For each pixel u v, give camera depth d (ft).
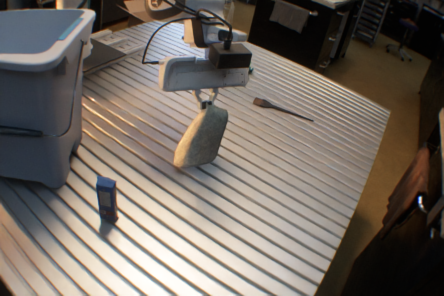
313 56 7.923
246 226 2.316
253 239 2.215
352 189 2.824
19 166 2.019
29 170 2.052
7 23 2.007
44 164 2.016
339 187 2.786
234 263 2.039
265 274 2.052
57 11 2.030
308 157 3.036
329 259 2.188
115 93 3.283
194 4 2.081
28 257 1.734
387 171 7.059
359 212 5.874
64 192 2.196
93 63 3.466
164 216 2.231
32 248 1.784
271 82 4.081
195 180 2.588
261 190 2.598
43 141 1.868
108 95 3.233
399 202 3.129
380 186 6.589
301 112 3.649
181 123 3.111
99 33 4.233
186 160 2.548
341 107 3.955
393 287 2.556
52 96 1.708
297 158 3.019
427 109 8.313
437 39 15.979
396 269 2.774
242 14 14.268
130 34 4.554
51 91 1.678
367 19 15.118
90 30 1.982
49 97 1.685
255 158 2.886
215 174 2.644
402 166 7.344
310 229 2.365
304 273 2.053
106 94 3.241
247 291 1.892
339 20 8.208
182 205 2.338
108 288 1.743
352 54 13.132
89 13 1.998
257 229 2.289
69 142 2.247
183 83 2.250
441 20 15.245
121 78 3.532
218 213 2.342
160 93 3.447
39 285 1.607
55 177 2.123
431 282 2.006
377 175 6.869
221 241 2.158
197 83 2.293
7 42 2.104
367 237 5.409
